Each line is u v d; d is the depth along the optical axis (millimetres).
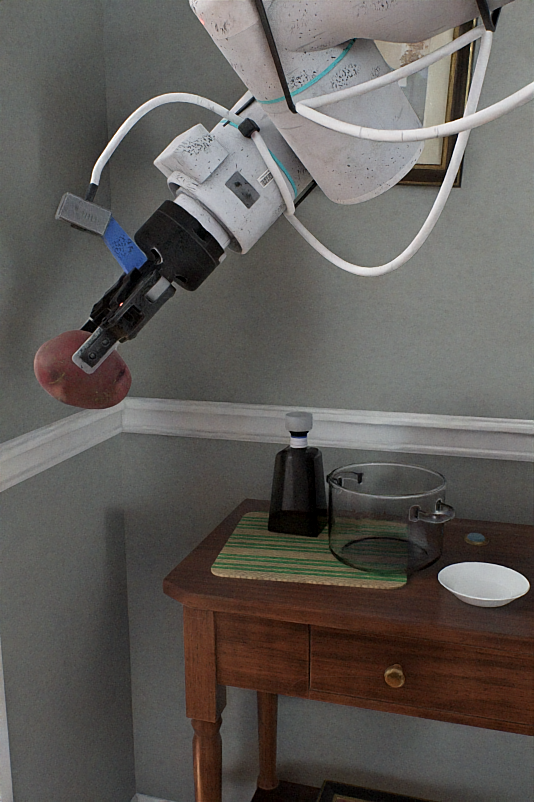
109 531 1418
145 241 700
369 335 1271
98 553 1383
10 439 1115
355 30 543
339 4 528
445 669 954
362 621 934
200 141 673
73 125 1226
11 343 1104
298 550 1121
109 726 1462
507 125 1151
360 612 942
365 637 976
